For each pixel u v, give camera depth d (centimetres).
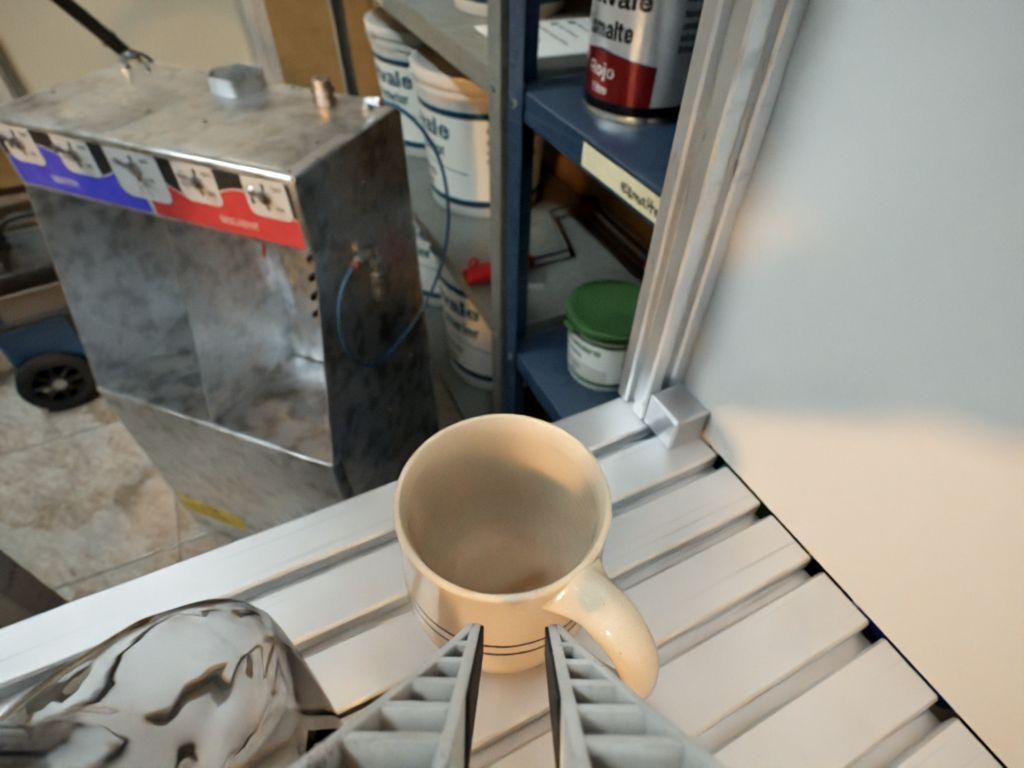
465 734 12.5
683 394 37.1
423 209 114.5
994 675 24.3
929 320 22.1
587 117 53.8
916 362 23.1
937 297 21.6
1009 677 23.7
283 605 29.4
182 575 30.4
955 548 24.1
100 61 200.5
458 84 93.6
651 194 44.8
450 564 30.2
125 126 66.3
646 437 39.5
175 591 29.7
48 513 123.2
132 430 99.0
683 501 34.5
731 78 23.4
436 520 28.6
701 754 10.0
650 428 38.9
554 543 30.5
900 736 27.0
